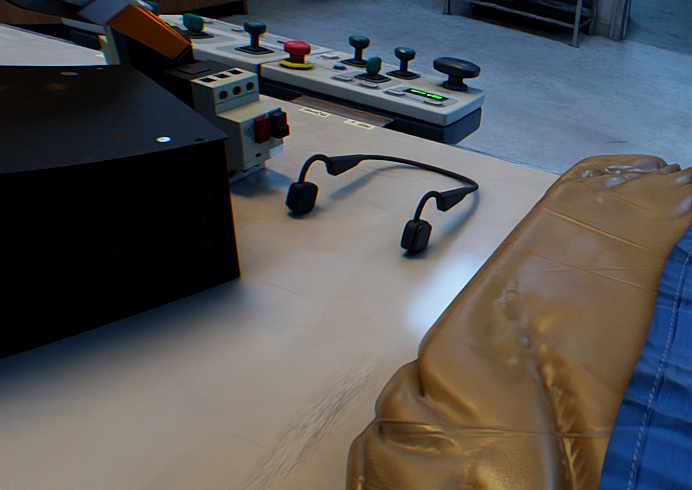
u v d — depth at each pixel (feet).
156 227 1.245
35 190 1.094
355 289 1.478
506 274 1.235
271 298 1.397
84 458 1.032
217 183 1.309
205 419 1.104
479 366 1.003
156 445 1.053
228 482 1.014
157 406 1.113
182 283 1.332
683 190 1.696
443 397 0.951
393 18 12.449
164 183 1.224
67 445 1.049
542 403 0.976
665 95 11.498
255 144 1.707
